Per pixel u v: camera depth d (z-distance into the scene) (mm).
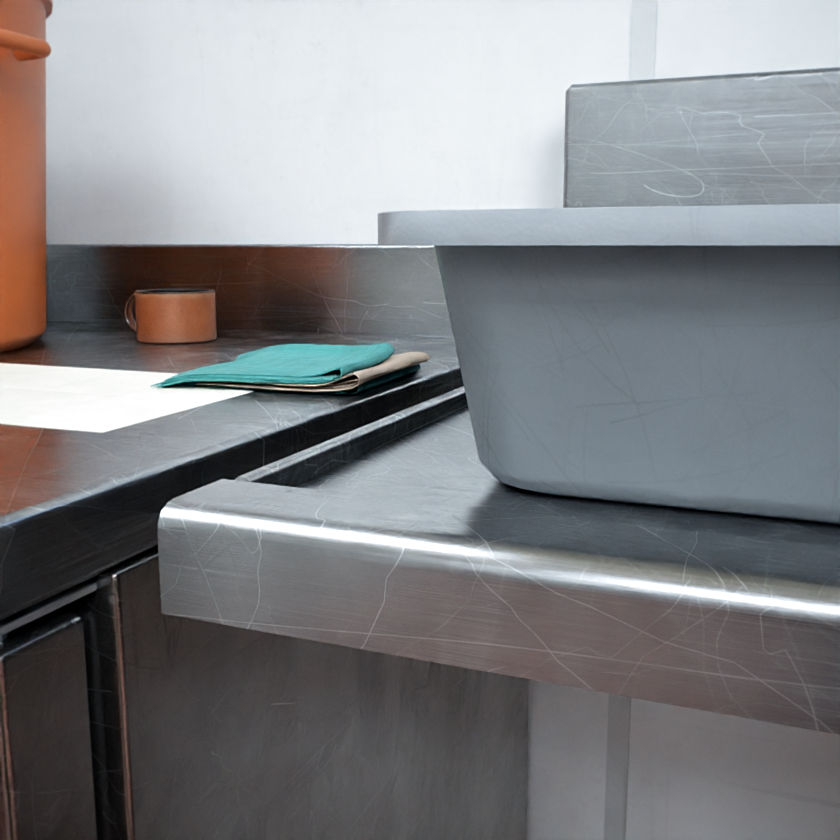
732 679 297
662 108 871
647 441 396
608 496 415
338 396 638
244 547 362
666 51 933
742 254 358
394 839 734
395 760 726
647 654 307
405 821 753
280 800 564
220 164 1147
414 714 756
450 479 463
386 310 1051
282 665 556
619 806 1075
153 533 438
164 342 963
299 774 584
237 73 1118
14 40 793
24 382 702
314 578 352
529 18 978
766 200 849
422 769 781
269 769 551
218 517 368
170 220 1187
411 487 448
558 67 975
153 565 439
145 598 435
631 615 307
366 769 677
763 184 848
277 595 359
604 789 1083
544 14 972
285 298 1098
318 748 605
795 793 999
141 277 1171
